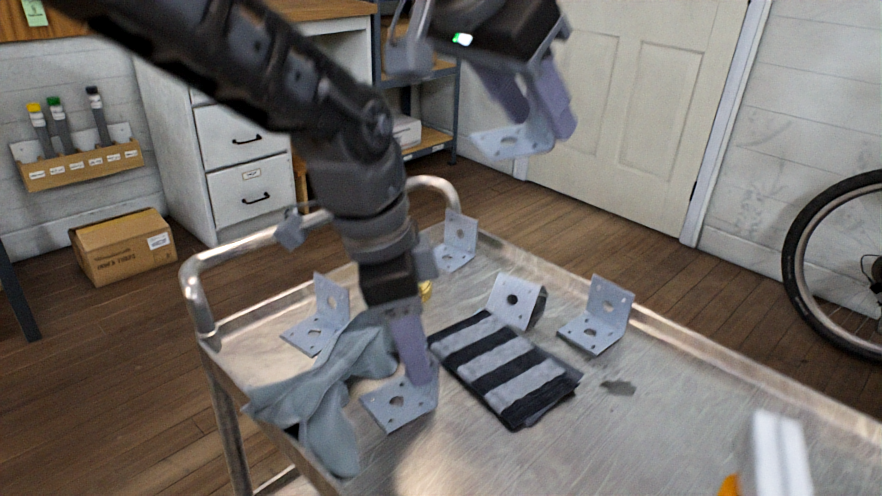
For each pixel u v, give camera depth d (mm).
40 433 1496
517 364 640
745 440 311
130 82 2241
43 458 1431
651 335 714
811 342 1970
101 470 1408
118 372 1701
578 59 2608
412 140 2983
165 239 2170
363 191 444
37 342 1799
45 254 2239
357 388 613
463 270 826
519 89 510
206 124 2051
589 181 2792
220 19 315
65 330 1854
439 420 580
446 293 774
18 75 1974
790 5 1961
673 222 2553
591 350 678
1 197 2078
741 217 2331
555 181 2939
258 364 639
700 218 2436
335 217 483
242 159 2211
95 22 309
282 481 863
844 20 1871
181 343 1824
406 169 3135
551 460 543
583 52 2578
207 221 2238
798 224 1929
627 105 2518
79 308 1956
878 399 1742
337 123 406
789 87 2049
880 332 1803
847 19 1865
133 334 1852
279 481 857
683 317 2063
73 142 2163
